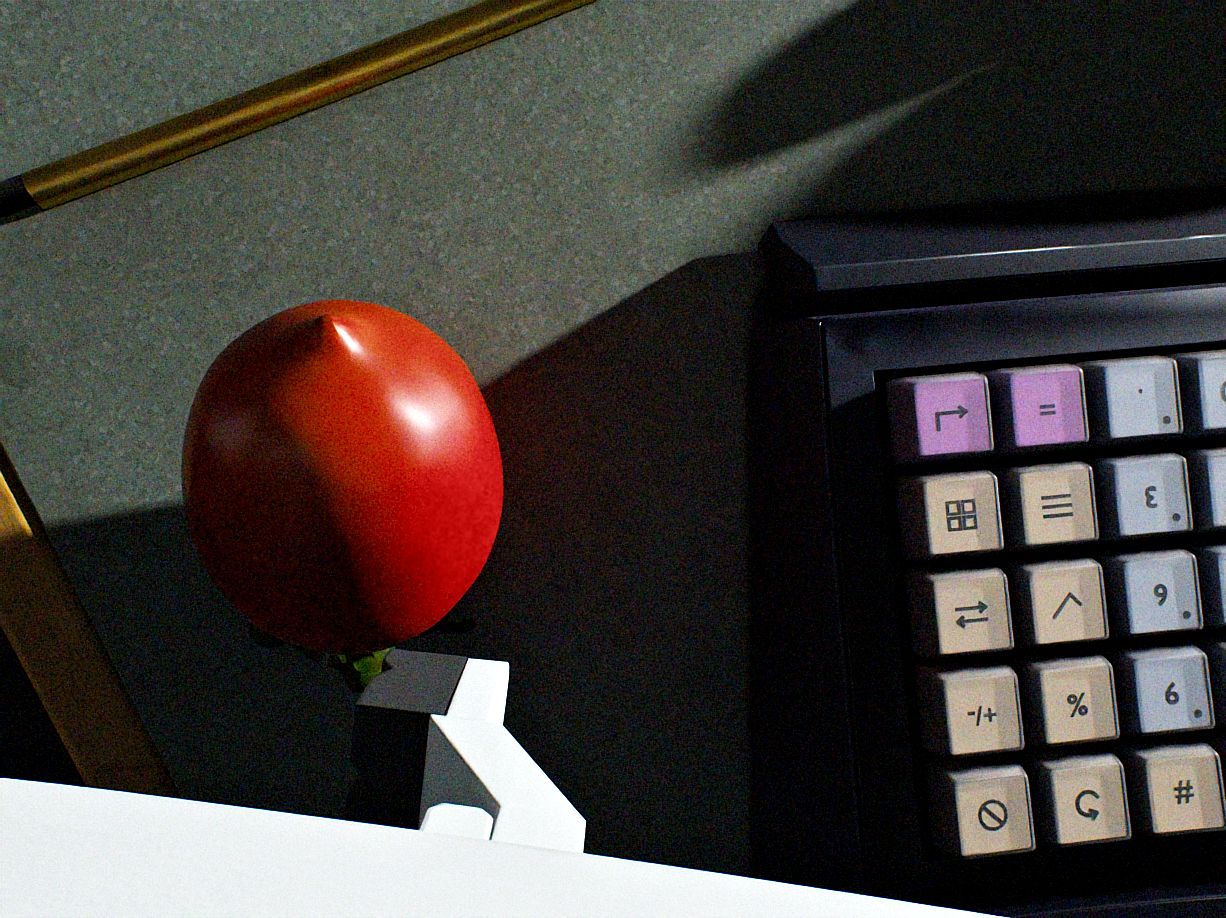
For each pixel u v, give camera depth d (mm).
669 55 209
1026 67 219
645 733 228
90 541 208
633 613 224
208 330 205
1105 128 223
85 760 213
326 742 219
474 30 200
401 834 68
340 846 65
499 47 205
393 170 206
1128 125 223
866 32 214
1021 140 221
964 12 216
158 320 204
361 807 104
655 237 214
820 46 213
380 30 202
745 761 232
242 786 218
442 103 205
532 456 217
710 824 233
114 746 214
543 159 209
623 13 207
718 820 233
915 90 217
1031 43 218
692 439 221
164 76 198
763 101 213
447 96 205
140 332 204
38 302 201
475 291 211
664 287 215
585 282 213
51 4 194
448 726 99
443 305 210
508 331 213
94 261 201
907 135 218
